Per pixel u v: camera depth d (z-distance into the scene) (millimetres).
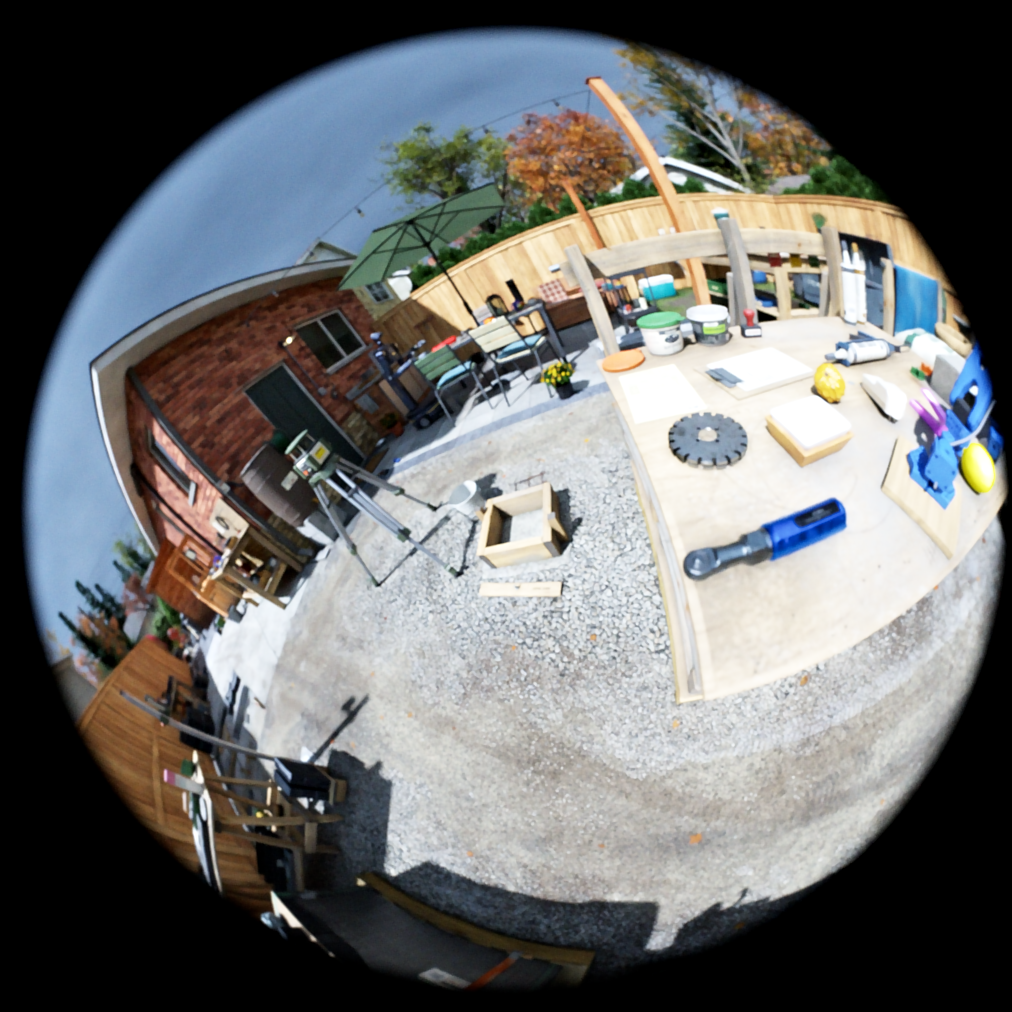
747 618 201
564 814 542
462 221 2165
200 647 4163
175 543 3819
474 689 1026
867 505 160
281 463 2160
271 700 1481
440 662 1183
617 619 977
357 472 1437
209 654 3231
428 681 1135
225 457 1920
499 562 1365
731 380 397
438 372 2551
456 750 851
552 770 681
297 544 2641
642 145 534
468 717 942
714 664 193
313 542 2716
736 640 194
